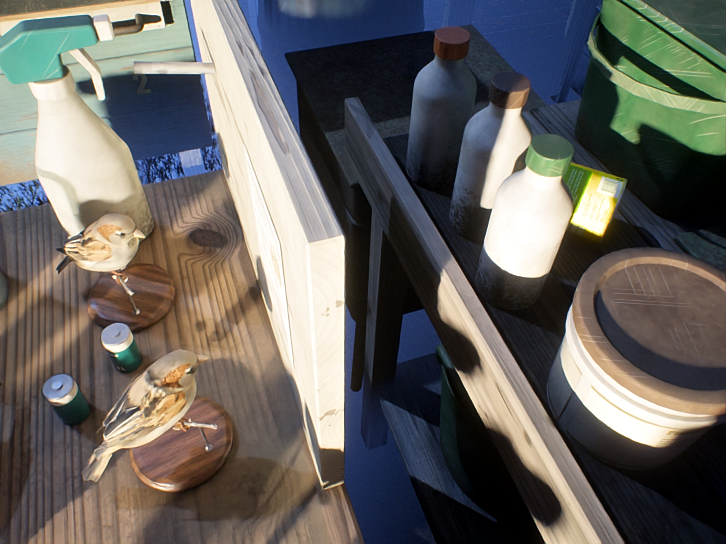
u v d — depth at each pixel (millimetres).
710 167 660
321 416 408
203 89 2396
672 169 685
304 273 305
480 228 682
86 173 590
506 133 597
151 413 444
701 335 459
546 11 2213
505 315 631
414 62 1135
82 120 567
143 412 445
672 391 422
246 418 547
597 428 499
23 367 576
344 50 1237
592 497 438
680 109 646
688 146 653
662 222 729
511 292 611
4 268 655
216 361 586
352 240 1114
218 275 657
